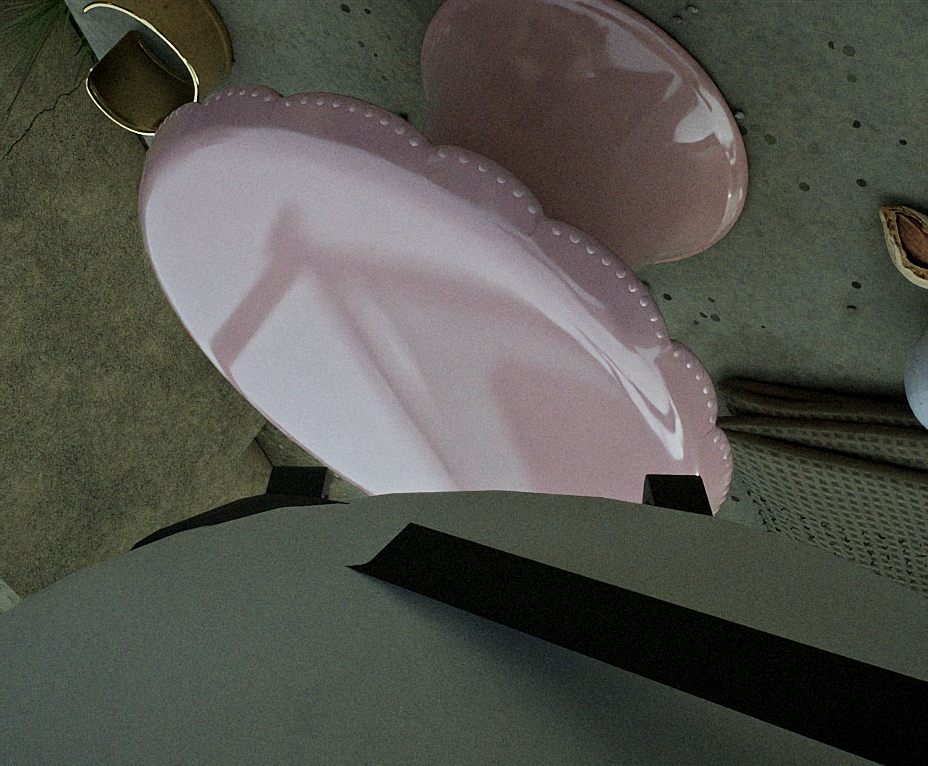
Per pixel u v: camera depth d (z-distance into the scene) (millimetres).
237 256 399
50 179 2182
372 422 440
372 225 349
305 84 530
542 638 53
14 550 2296
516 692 54
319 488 99
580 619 54
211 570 65
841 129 409
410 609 59
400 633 57
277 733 52
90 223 2273
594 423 369
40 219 2184
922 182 409
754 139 431
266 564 64
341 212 351
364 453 462
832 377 504
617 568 63
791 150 426
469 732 52
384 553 63
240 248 394
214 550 67
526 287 335
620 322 335
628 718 53
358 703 53
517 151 409
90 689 58
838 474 506
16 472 2261
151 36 559
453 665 55
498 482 427
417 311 371
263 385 461
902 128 397
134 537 2534
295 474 101
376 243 354
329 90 526
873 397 501
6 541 2277
